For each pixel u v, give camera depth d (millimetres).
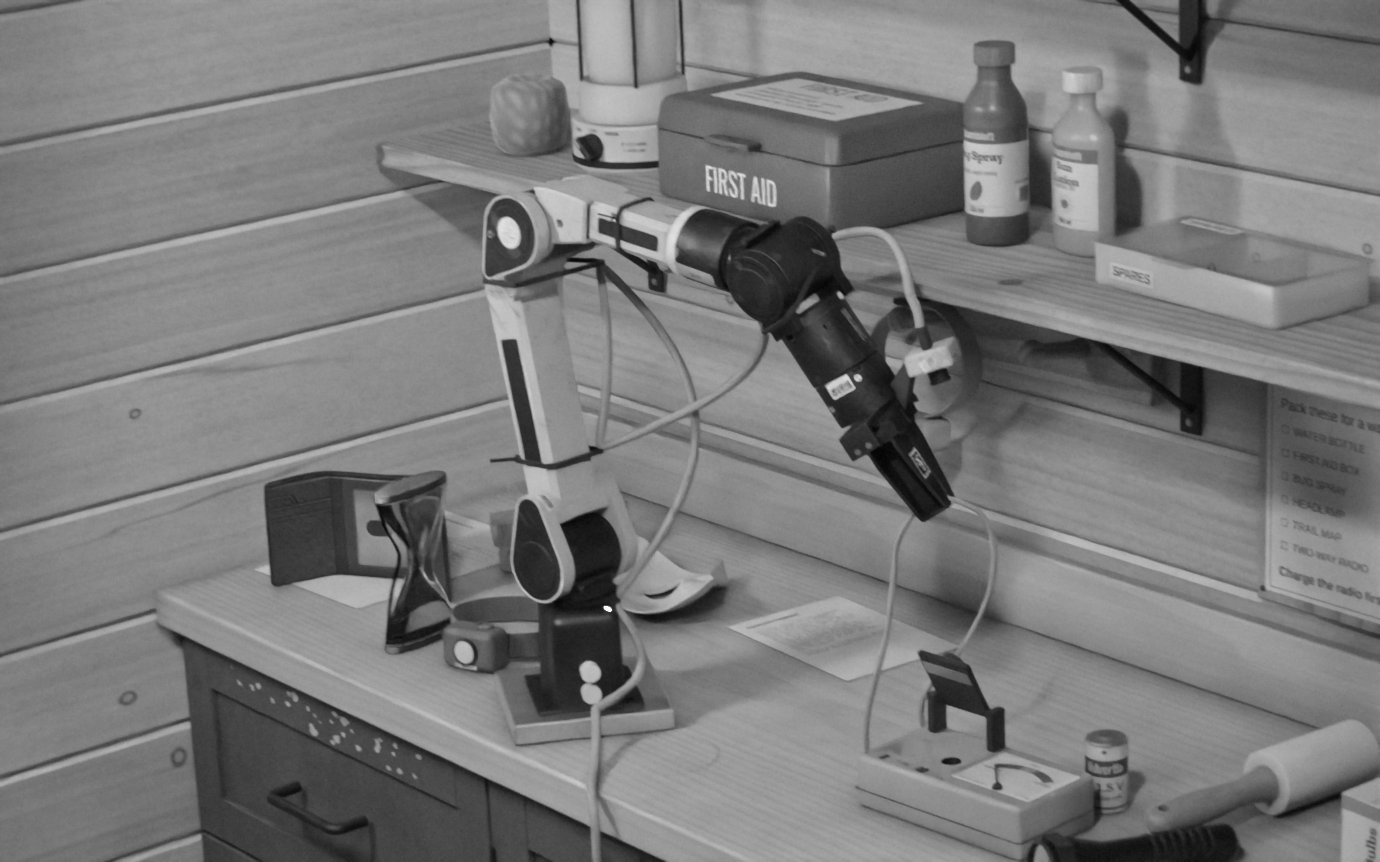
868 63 3012
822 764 2712
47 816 3175
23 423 3072
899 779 2585
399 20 3252
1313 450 2682
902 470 2575
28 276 3046
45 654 3138
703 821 2612
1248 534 2774
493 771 2791
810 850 2551
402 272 3316
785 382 3205
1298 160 2641
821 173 2771
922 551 3074
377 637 3041
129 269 3113
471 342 3389
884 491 3127
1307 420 2680
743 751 2746
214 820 3238
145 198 3108
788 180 2808
